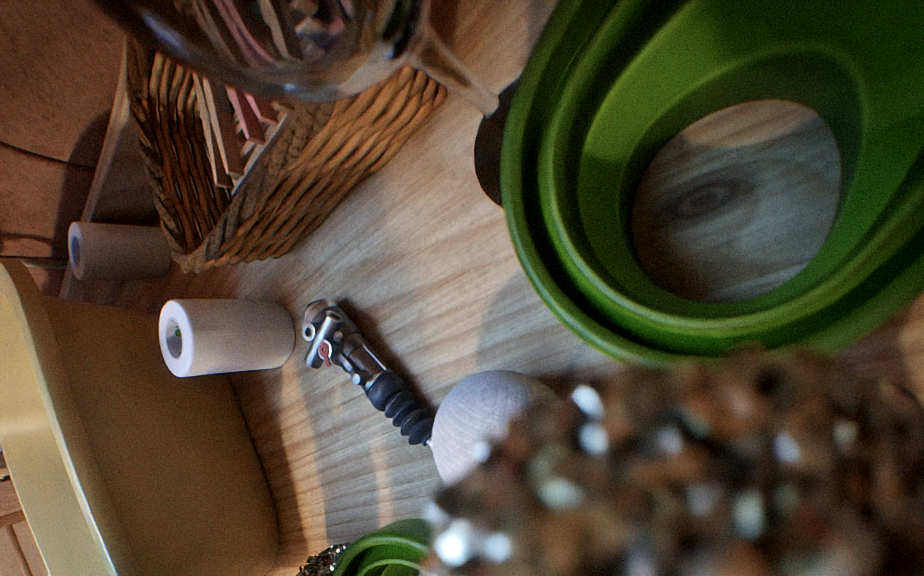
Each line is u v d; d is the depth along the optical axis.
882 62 0.082
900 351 0.113
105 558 0.230
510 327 0.193
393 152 0.184
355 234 0.218
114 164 0.241
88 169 0.264
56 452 0.432
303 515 0.340
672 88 0.103
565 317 0.119
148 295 0.363
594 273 0.112
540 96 0.104
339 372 0.263
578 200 0.119
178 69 0.185
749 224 0.125
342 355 0.227
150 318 0.289
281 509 0.355
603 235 0.129
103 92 0.216
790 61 0.094
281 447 0.325
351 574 0.250
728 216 0.128
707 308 0.123
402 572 0.254
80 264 0.276
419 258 0.204
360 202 0.208
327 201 0.208
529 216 0.127
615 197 0.128
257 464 0.342
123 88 0.202
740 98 0.109
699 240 0.137
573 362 0.183
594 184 0.122
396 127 0.163
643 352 0.112
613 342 0.115
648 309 0.109
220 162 0.184
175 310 0.218
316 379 0.277
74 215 0.298
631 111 0.108
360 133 0.158
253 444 0.345
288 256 0.251
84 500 0.218
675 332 0.110
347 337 0.227
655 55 0.095
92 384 0.238
